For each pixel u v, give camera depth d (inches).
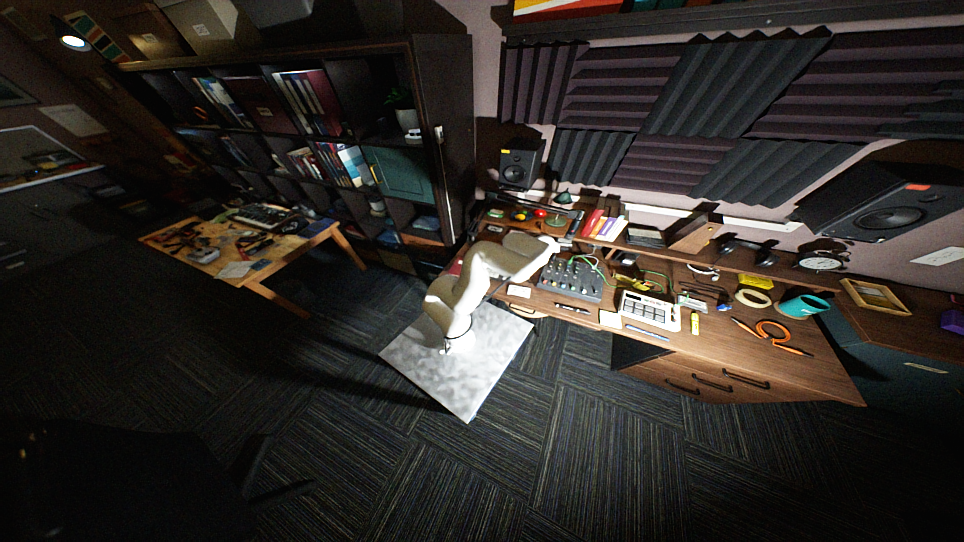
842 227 29.44
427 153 37.05
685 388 46.37
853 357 35.86
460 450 46.79
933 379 33.42
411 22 37.07
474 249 24.05
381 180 47.29
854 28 23.22
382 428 50.23
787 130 29.50
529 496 41.54
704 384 41.93
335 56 30.36
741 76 28.08
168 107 64.26
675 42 28.30
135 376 61.68
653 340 36.03
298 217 65.05
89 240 107.17
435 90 31.55
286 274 87.96
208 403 55.80
